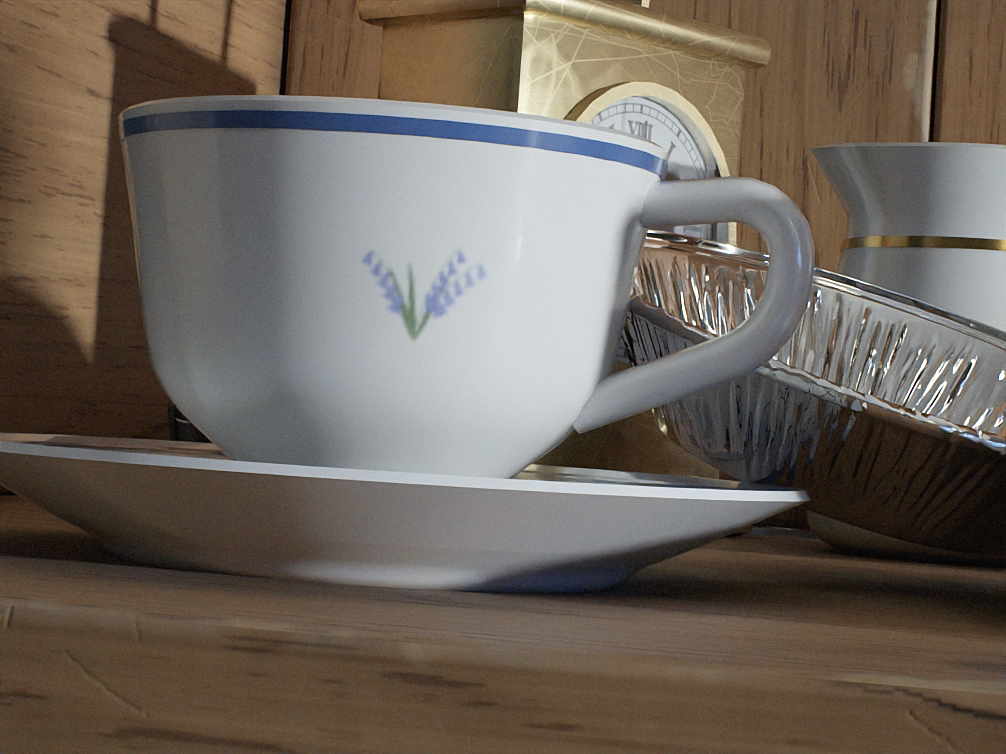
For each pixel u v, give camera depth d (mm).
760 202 382
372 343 362
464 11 569
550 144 364
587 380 383
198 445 455
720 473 702
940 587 452
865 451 407
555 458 573
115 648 291
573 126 366
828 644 309
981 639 333
